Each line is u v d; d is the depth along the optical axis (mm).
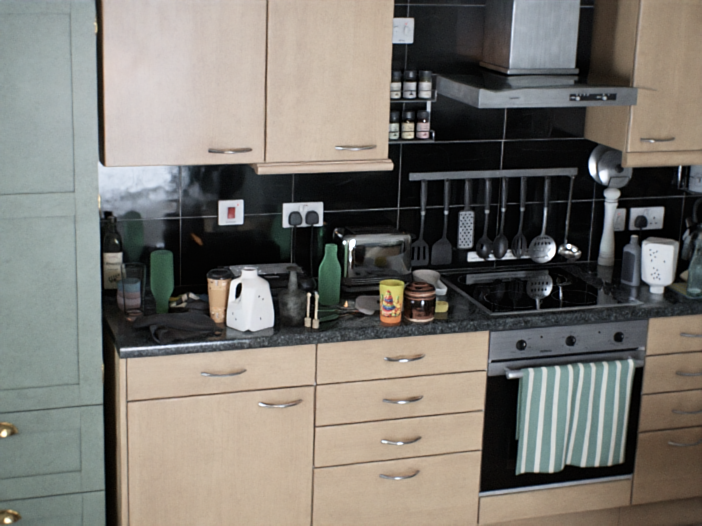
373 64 4126
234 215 4424
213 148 4028
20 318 3785
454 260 4762
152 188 4320
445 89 4476
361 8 4064
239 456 4043
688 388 4543
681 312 4423
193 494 4026
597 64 4682
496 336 4232
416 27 4475
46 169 3695
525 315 4247
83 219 3760
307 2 4003
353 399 4121
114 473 4086
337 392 4096
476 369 4241
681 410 4559
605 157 4777
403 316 4191
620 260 4987
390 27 4112
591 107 4740
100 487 3998
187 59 3928
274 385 4018
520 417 4292
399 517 4294
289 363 4015
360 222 4599
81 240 3774
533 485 4437
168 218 4367
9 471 3897
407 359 4107
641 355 4440
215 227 4428
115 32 3837
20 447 3888
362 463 4199
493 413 4307
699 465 4650
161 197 4338
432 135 4601
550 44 4399
